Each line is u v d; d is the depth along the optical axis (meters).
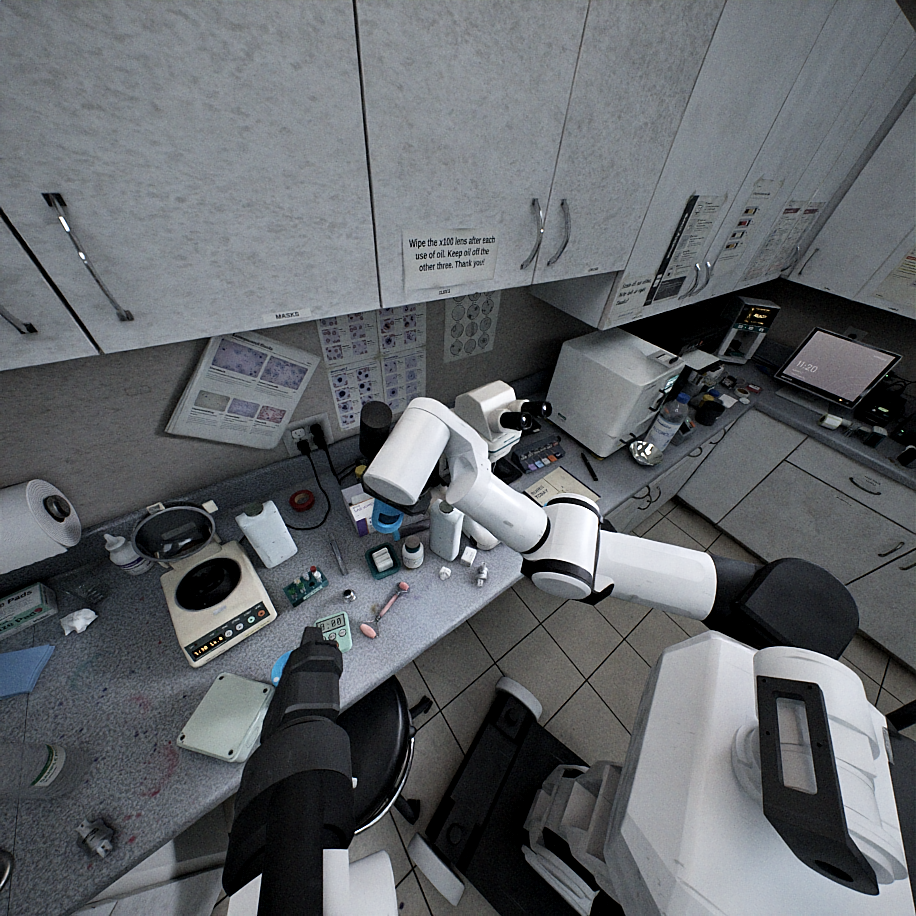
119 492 0.780
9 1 0.243
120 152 0.310
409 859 1.133
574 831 0.644
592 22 0.482
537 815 0.977
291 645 0.744
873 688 1.669
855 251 1.507
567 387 1.249
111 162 0.310
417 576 0.885
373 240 0.482
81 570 0.806
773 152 0.978
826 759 0.209
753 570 0.437
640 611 1.819
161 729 0.626
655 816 0.293
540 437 1.339
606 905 0.896
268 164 0.372
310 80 0.354
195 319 0.415
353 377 0.964
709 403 1.525
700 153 0.790
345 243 0.463
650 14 0.525
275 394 0.840
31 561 0.616
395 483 0.356
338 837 0.259
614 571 0.454
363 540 0.941
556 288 1.073
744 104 0.779
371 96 0.389
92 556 0.808
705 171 0.842
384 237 0.488
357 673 0.720
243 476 0.929
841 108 1.061
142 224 0.344
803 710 0.243
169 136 0.321
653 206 0.803
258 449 0.924
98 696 0.649
